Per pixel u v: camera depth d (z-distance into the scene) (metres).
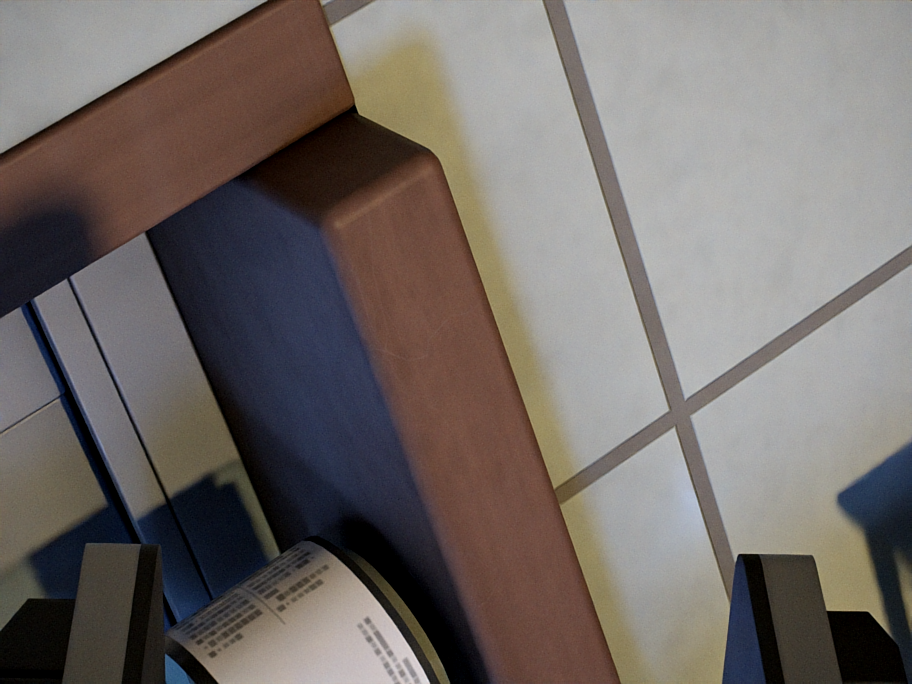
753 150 0.454
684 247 0.452
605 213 0.440
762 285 0.465
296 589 0.427
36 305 0.445
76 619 0.234
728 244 0.457
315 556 0.433
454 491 0.408
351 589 0.426
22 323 0.455
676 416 0.464
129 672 0.228
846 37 0.457
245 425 0.466
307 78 0.397
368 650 0.421
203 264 0.436
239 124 0.393
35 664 0.234
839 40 0.456
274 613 0.424
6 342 0.455
